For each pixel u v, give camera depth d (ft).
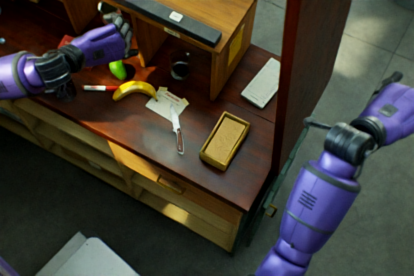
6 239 7.953
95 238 7.034
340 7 4.190
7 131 8.815
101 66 5.858
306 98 4.671
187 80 5.782
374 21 9.991
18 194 8.288
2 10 6.203
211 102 5.648
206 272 7.726
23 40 6.008
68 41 5.611
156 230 8.018
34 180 8.401
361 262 7.831
